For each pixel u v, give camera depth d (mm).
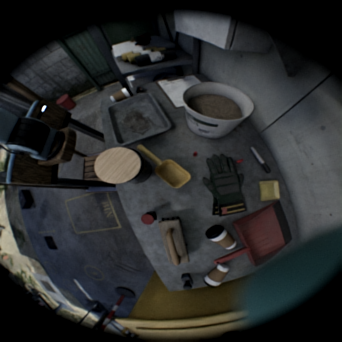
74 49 704
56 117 389
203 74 512
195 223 389
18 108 1234
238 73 311
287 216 357
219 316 180
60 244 1249
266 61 182
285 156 340
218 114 341
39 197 1411
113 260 1165
